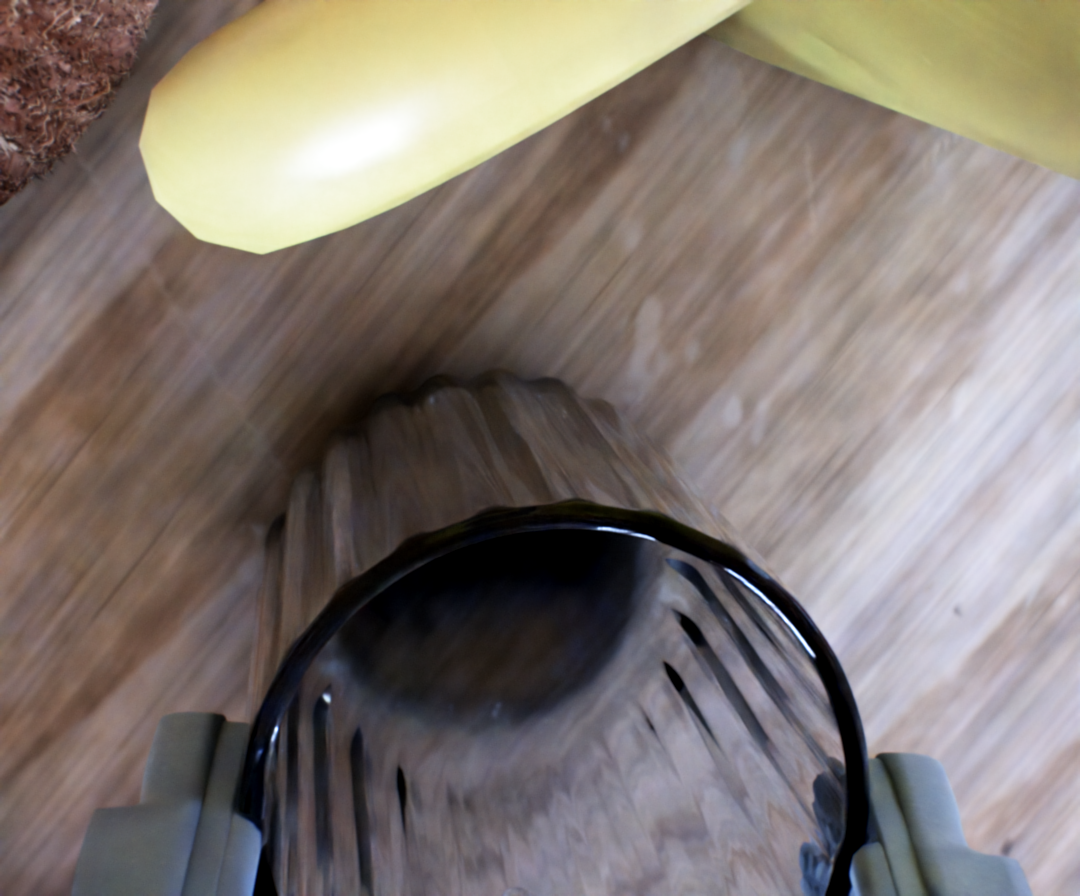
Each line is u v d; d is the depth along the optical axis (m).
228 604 0.321
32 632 0.318
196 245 0.310
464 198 0.312
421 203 0.312
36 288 0.308
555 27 0.113
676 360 0.321
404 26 0.114
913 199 0.320
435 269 0.314
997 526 0.332
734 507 0.326
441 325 0.316
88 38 0.269
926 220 0.321
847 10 0.164
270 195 0.122
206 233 0.130
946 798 0.236
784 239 0.319
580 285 0.317
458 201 0.312
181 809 0.220
